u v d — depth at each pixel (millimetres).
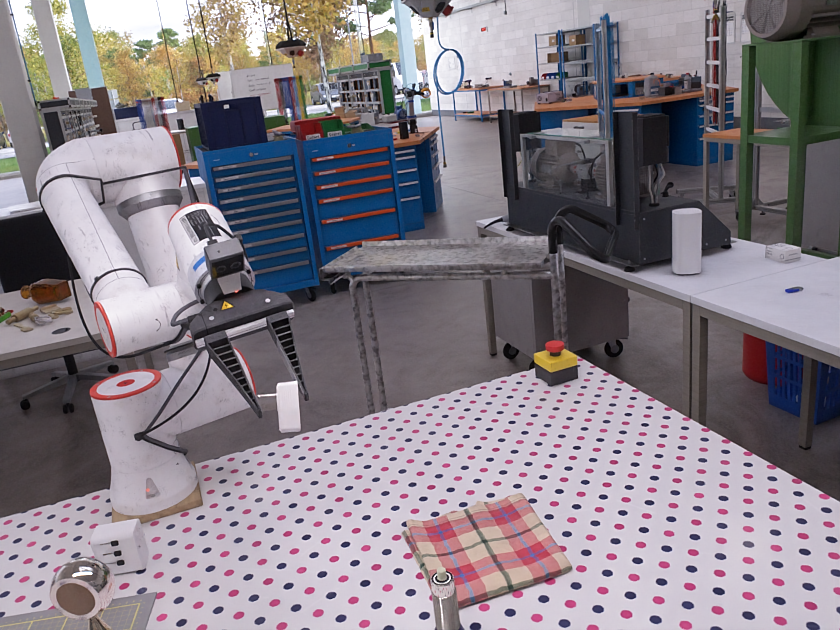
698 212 2387
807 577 901
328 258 5272
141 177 1221
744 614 856
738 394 3163
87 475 3146
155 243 1235
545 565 959
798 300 2110
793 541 968
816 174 4447
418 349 4120
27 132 11788
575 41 14726
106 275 991
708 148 5731
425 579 982
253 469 1326
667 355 3644
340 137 5039
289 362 821
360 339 2605
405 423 1431
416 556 1025
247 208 4876
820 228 4508
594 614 887
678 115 8952
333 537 1101
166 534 1158
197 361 1232
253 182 4866
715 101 6405
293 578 1019
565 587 938
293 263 5096
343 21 33972
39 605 1022
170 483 1209
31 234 3983
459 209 7950
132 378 1213
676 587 914
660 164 2518
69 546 1155
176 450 1224
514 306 3552
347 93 15800
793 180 3559
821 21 3426
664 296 2390
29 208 4304
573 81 15004
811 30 3446
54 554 1138
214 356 827
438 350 4070
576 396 1456
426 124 20650
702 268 2508
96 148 1191
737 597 884
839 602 855
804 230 4628
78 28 21087
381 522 1123
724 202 6328
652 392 3279
